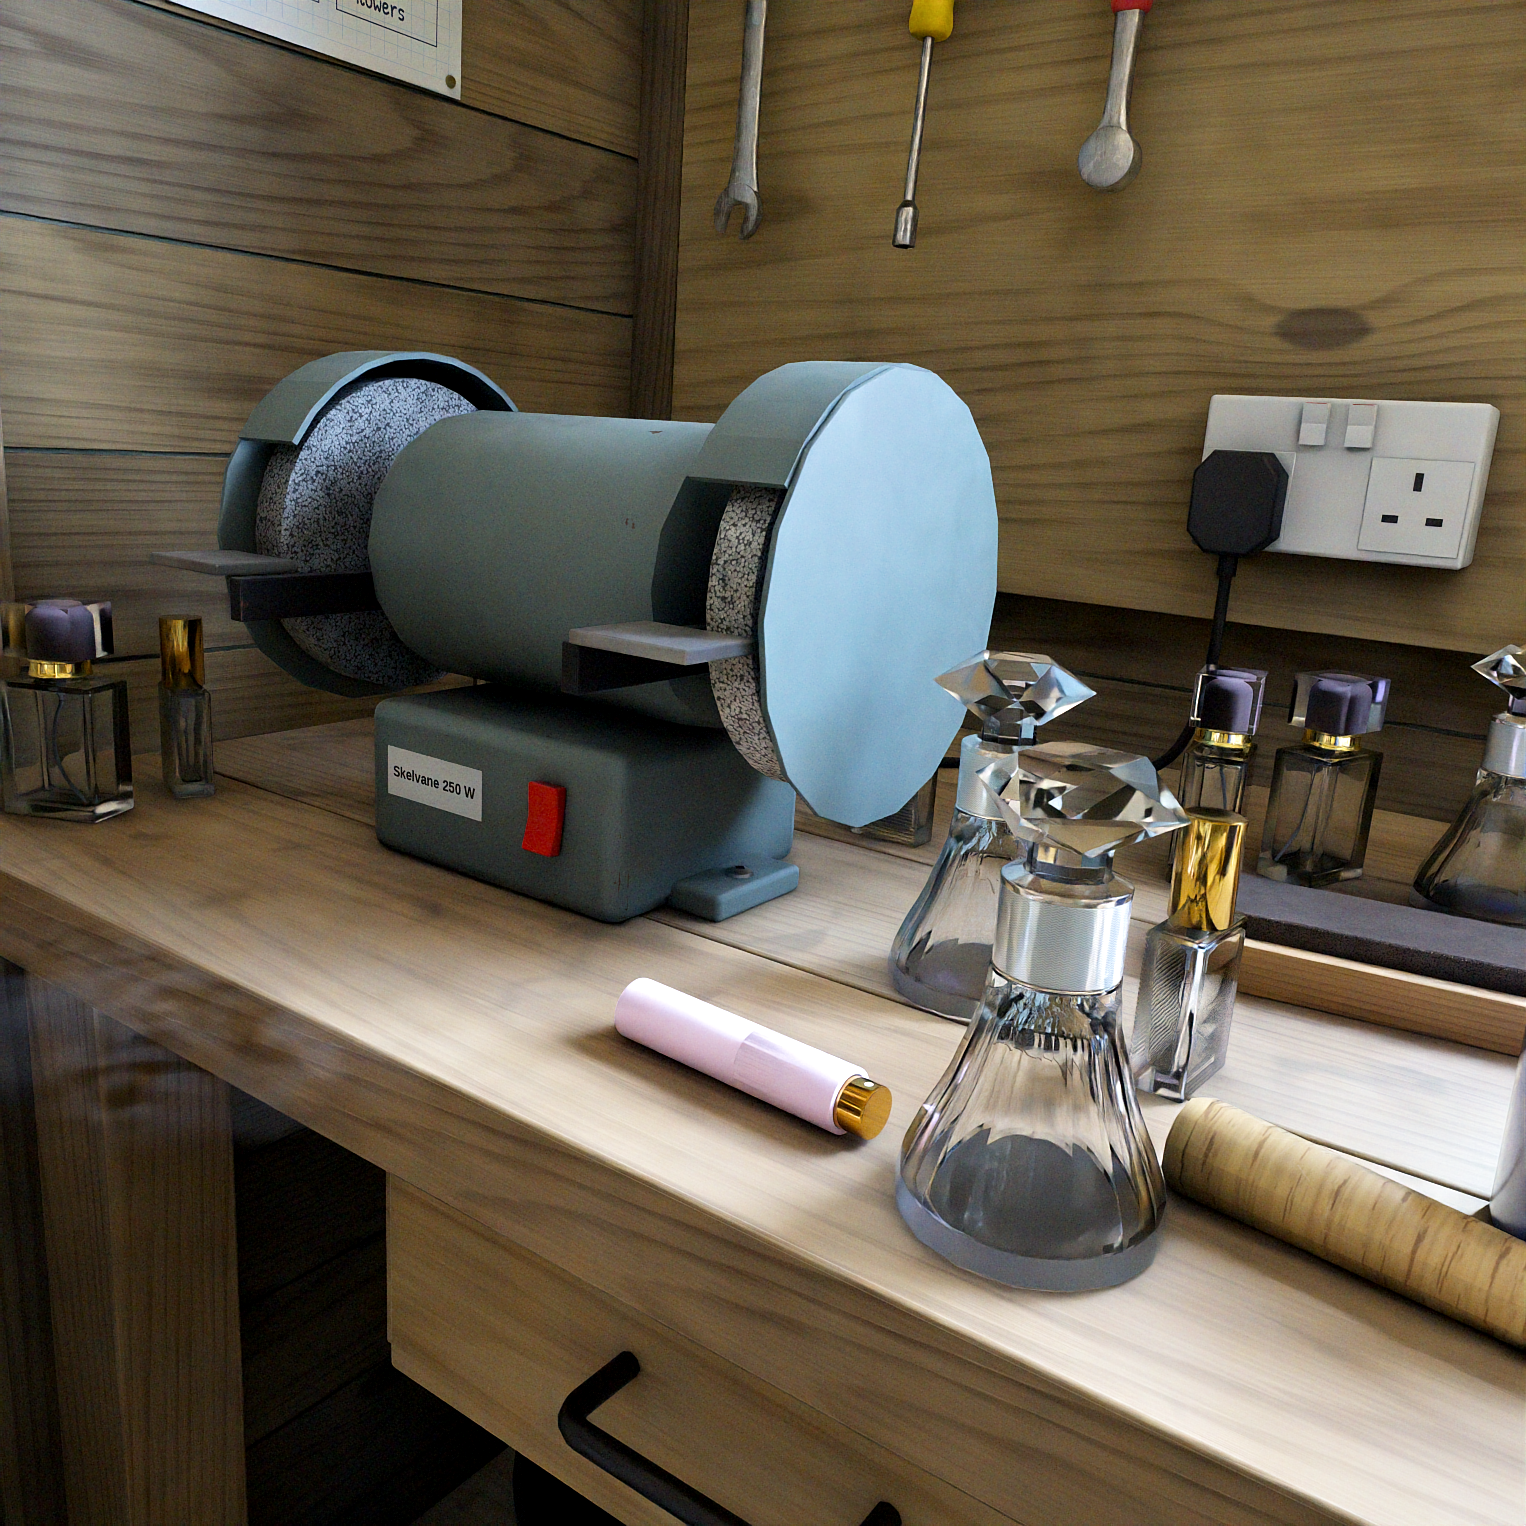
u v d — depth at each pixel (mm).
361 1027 421
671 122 1000
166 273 739
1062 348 839
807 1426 394
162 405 752
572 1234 367
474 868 556
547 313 979
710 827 554
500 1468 1033
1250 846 686
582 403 1026
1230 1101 409
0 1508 758
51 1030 647
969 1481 300
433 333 897
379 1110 412
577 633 426
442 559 541
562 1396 460
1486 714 782
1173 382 802
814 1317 319
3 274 671
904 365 467
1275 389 769
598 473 504
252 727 840
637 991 416
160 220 731
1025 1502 292
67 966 520
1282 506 732
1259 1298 313
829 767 472
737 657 446
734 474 433
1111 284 814
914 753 524
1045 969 309
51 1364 761
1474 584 725
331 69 798
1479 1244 303
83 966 512
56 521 716
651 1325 427
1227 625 863
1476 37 684
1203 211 776
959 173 860
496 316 939
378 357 595
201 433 774
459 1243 480
